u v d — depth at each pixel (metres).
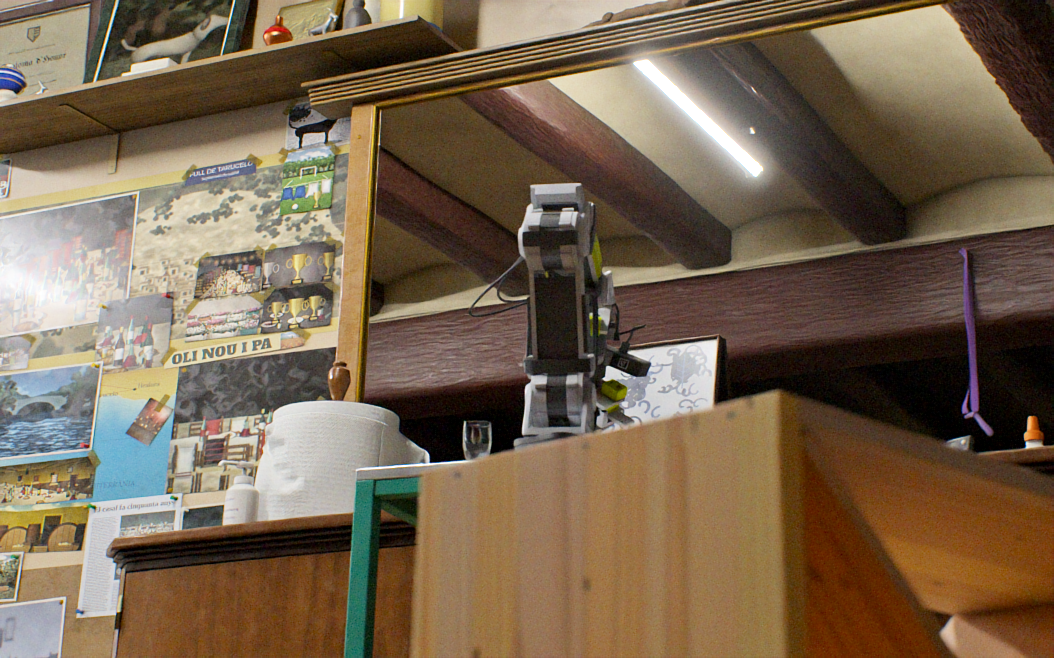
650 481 1.035
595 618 1.033
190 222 3.987
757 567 0.971
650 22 3.545
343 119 3.910
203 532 3.013
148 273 3.987
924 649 1.033
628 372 2.948
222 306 3.871
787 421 0.992
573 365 2.586
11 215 4.209
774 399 0.995
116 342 3.955
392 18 3.720
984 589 1.391
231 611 2.968
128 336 3.947
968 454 1.094
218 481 3.724
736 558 0.981
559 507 1.074
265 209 3.915
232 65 3.847
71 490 3.868
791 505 0.976
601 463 1.063
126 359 3.928
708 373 3.268
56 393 3.974
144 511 3.773
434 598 1.120
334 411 3.200
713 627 0.979
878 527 1.216
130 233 4.045
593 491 1.061
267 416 3.729
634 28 3.552
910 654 1.039
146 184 4.076
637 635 1.010
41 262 4.122
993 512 1.173
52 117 4.093
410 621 2.834
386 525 2.891
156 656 3.002
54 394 3.975
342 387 3.305
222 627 2.965
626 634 1.015
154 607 3.037
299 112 3.967
